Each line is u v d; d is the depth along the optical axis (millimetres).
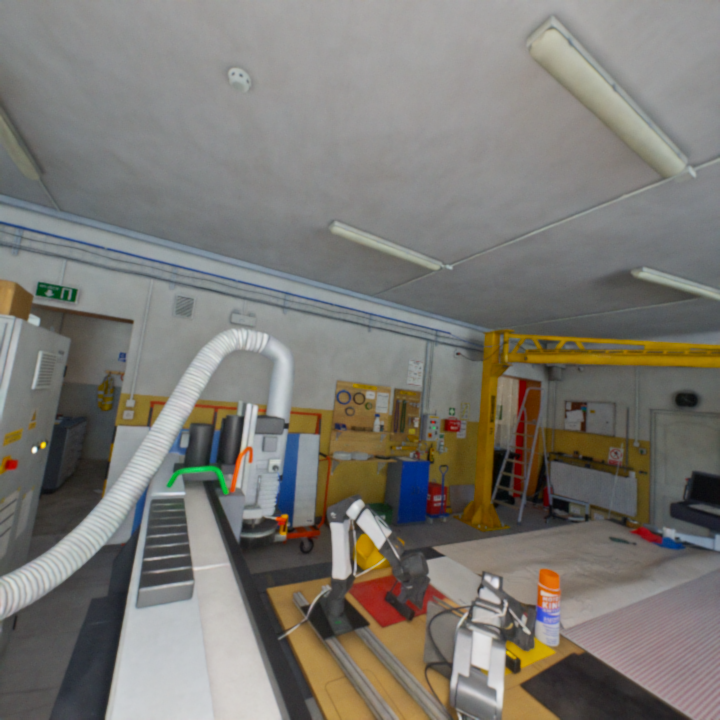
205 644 480
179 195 2843
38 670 1944
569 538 2513
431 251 3388
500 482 6335
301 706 379
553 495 5772
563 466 6595
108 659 1054
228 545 739
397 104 1755
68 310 3471
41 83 1857
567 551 2250
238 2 1364
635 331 5468
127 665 418
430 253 3435
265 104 1841
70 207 3258
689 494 3506
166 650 447
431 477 5557
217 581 635
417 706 987
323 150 2142
